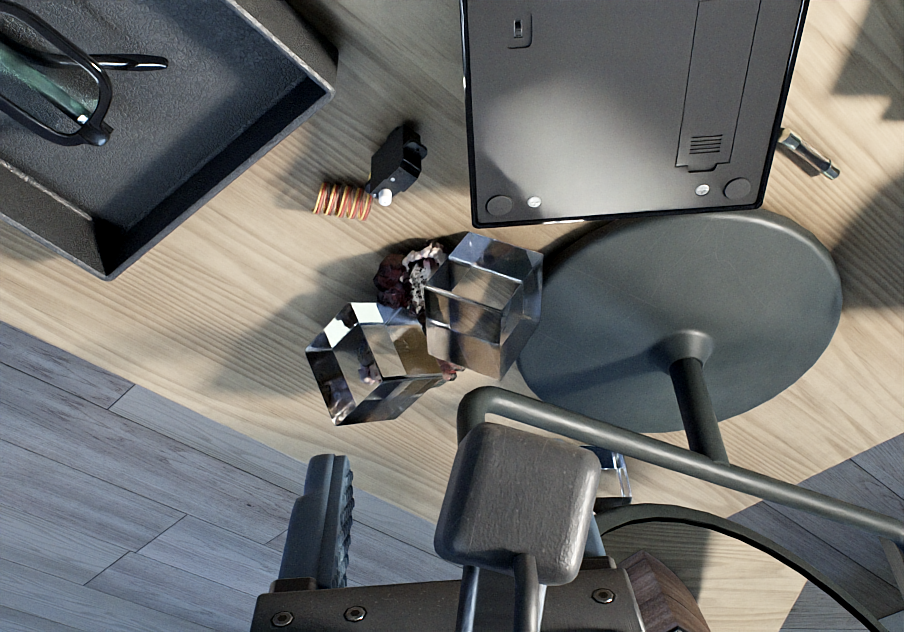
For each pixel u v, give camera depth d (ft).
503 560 0.408
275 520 6.321
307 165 1.189
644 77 0.947
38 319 1.372
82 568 6.688
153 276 1.318
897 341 1.480
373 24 1.051
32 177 1.171
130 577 6.803
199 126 1.125
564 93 0.956
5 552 6.491
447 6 1.039
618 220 1.250
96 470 5.826
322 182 1.210
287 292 1.351
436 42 1.071
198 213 1.239
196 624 7.377
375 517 6.342
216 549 6.564
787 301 1.332
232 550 6.582
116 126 1.121
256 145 1.074
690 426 1.265
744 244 1.255
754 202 1.073
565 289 1.307
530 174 1.029
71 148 1.141
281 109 1.082
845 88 1.136
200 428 5.557
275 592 0.664
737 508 1.822
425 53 1.080
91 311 1.364
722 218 1.228
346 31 1.056
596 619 0.592
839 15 1.065
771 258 1.275
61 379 5.191
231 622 7.374
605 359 1.398
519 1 0.881
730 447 1.672
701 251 1.259
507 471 0.417
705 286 1.296
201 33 1.037
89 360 1.441
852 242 1.321
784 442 1.668
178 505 6.145
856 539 6.800
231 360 1.453
